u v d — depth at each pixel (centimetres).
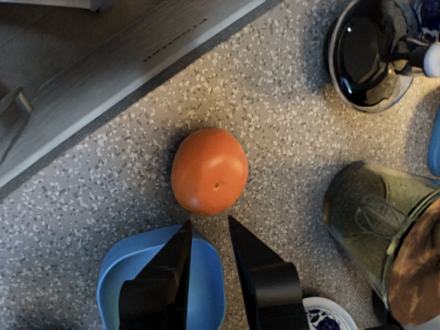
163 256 18.4
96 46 102.8
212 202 25.7
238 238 19.1
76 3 90.0
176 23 50.3
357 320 44.0
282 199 34.2
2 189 28.1
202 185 25.0
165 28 52.2
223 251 33.7
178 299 18.9
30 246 27.5
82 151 26.7
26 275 28.0
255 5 34.5
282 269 15.1
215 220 32.4
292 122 32.0
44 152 32.1
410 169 39.0
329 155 34.5
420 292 27.6
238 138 30.7
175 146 29.0
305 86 31.4
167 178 29.6
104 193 28.2
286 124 31.9
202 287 32.7
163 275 16.9
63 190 27.1
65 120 36.5
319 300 36.8
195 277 32.6
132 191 29.0
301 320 14.0
